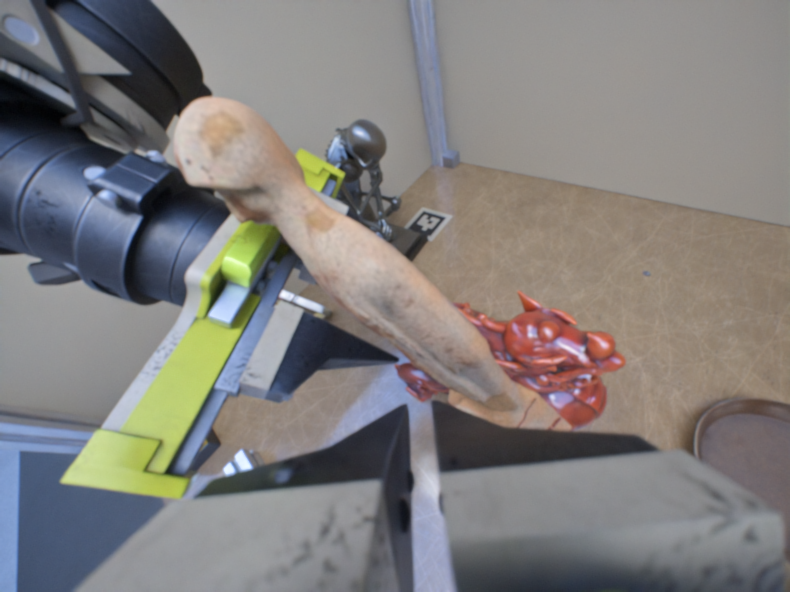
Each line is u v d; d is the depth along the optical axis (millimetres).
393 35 564
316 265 99
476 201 701
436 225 689
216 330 114
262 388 103
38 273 113
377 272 89
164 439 93
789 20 333
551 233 585
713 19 366
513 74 561
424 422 441
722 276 449
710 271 459
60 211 95
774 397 352
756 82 381
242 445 498
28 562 1292
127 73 104
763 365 372
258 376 104
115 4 100
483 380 133
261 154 80
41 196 93
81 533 1304
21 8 82
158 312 468
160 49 113
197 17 354
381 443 62
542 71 527
